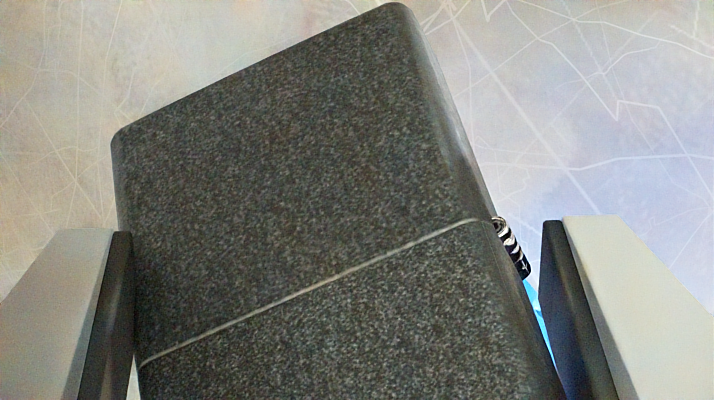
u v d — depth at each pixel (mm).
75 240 127
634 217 228
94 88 261
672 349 111
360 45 142
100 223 270
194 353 124
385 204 128
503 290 118
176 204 136
